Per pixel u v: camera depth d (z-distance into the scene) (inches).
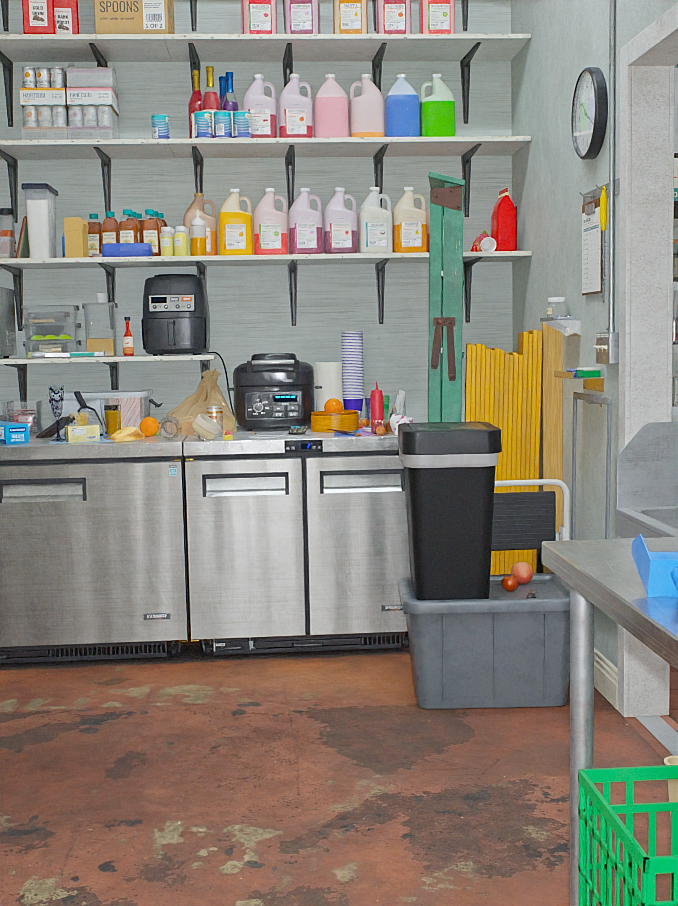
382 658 175.03
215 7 197.90
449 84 202.08
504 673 149.62
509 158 204.12
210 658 176.81
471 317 206.42
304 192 191.59
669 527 89.44
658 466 99.99
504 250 193.25
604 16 148.23
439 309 171.39
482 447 145.66
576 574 67.54
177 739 141.17
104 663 175.22
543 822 115.03
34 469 170.68
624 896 65.07
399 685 161.27
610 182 145.47
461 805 119.60
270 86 191.64
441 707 150.43
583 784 73.01
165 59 196.32
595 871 71.11
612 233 146.05
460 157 203.47
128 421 190.75
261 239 189.81
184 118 199.35
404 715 148.43
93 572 172.83
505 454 173.47
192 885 103.19
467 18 201.09
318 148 192.36
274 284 203.28
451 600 147.92
